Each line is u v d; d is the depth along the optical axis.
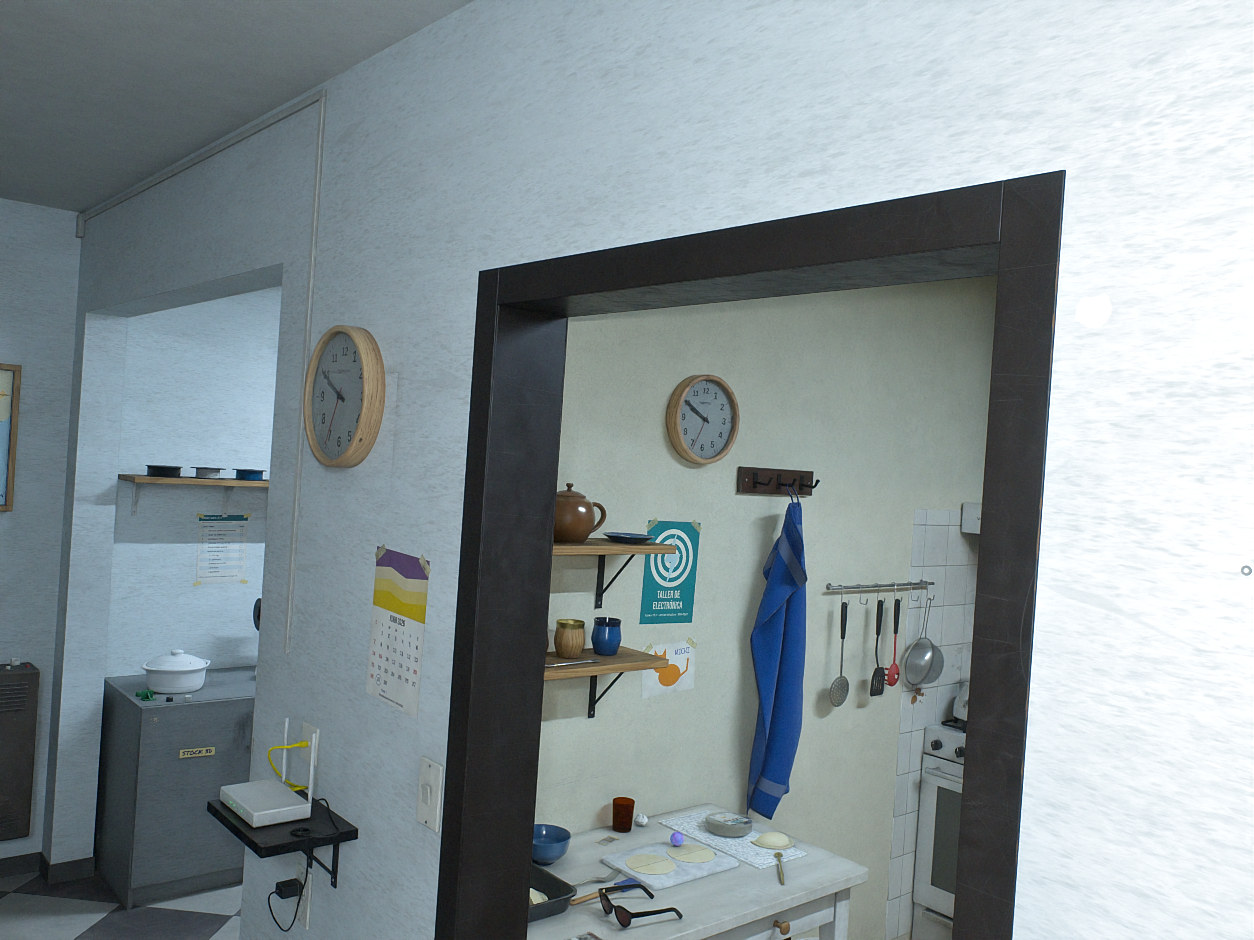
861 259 1.207
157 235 3.314
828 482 3.446
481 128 1.860
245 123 2.749
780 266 1.300
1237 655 0.889
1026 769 1.028
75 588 3.989
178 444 4.355
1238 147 0.908
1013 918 1.029
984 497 1.073
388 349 2.088
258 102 2.567
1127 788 0.953
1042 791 1.014
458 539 1.853
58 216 4.024
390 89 2.136
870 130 1.209
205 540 4.445
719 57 1.406
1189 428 0.928
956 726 3.828
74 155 3.199
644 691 2.952
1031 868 1.019
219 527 4.481
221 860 4.005
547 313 1.856
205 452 4.429
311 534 2.324
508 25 1.808
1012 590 1.044
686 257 1.431
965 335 3.938
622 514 2.868
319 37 2.124
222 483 4.244
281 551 2.447
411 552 1.978
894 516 3.697
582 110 1.634
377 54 2.189
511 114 1.788
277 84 2.426
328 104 2.365
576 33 1.656
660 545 2.699
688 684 3.066
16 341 3.952
